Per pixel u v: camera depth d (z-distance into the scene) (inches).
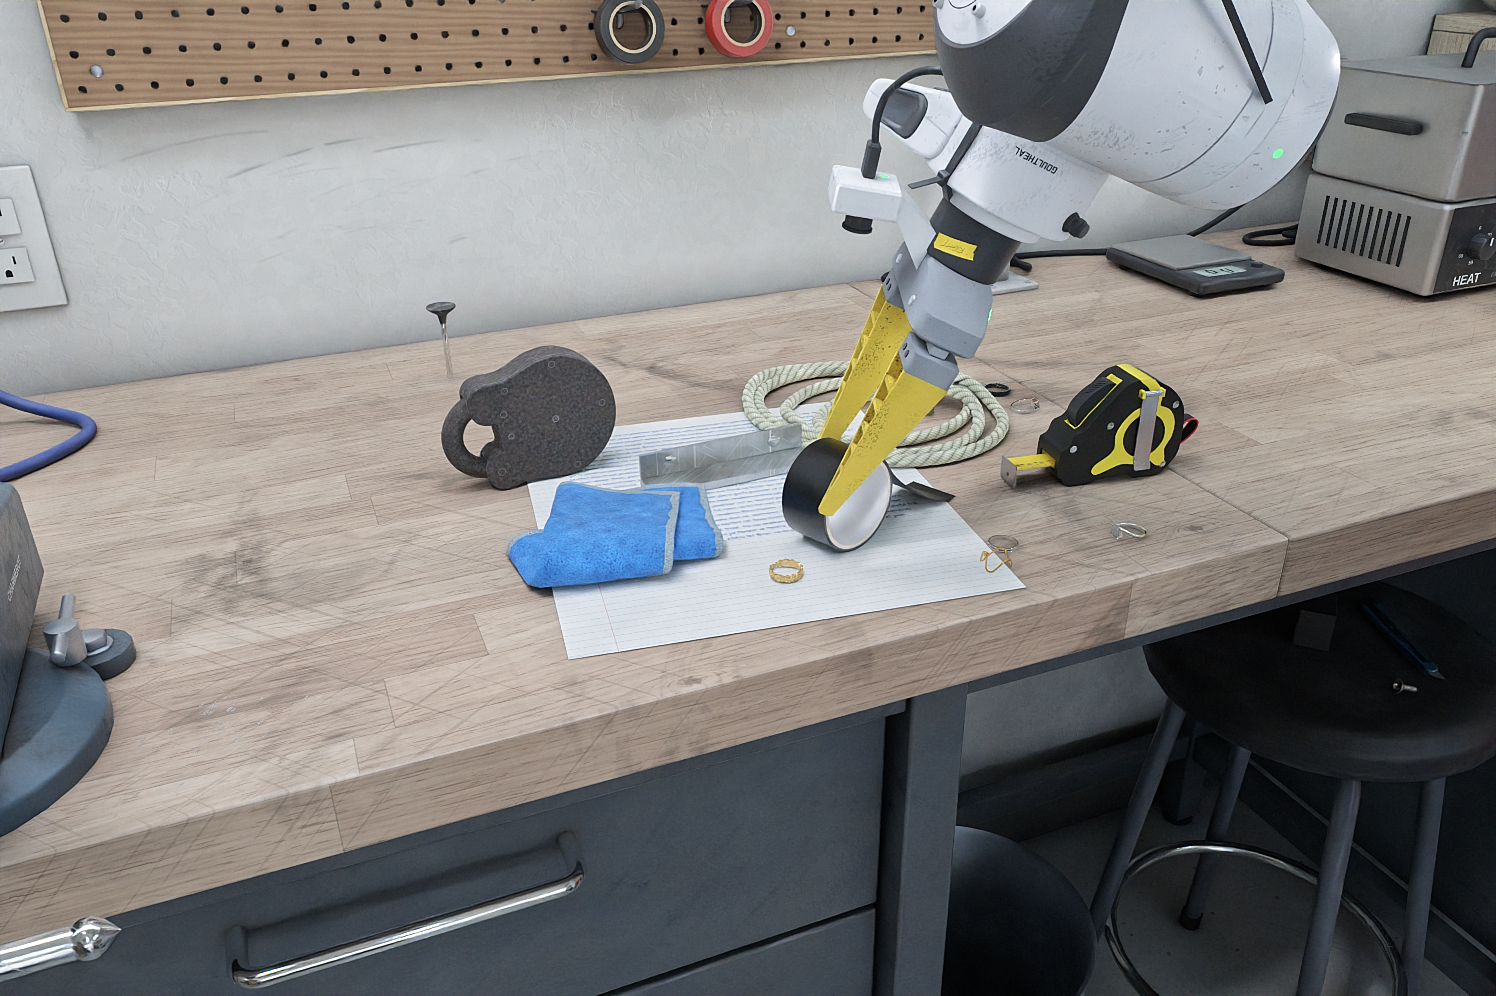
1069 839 69.47
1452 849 54.09
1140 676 67.44
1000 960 53.48
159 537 30.14
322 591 27.61
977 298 24.50
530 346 42.76
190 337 40.55
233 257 40.02
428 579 28.03
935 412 36.63
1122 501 31.04
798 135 45.93
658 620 26.20
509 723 23.03
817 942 31.82
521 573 27.95
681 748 24.46
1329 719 41.45
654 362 41.05
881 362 28.30
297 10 36.88
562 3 39.75
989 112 18.64
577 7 39.99
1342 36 53.99
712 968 30.66
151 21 35.54
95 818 20.80
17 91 35.78
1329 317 44.18
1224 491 31.46
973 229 24.29
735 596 27.05
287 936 25.15
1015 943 52.51
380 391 39.01
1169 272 47.33
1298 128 19.23
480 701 23.68
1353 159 46.82
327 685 24.26
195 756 22.29
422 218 41.84
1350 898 55.33
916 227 24.70
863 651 25.27
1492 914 52.75
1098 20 17.03
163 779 21.71
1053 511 30.60
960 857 52.31
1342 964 61.05
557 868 27.23
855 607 26.54
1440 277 44.90
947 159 23.66
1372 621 46.81
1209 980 60.29
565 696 23.79
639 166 44.05
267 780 21.64
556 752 23.27
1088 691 66.25
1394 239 45.76
